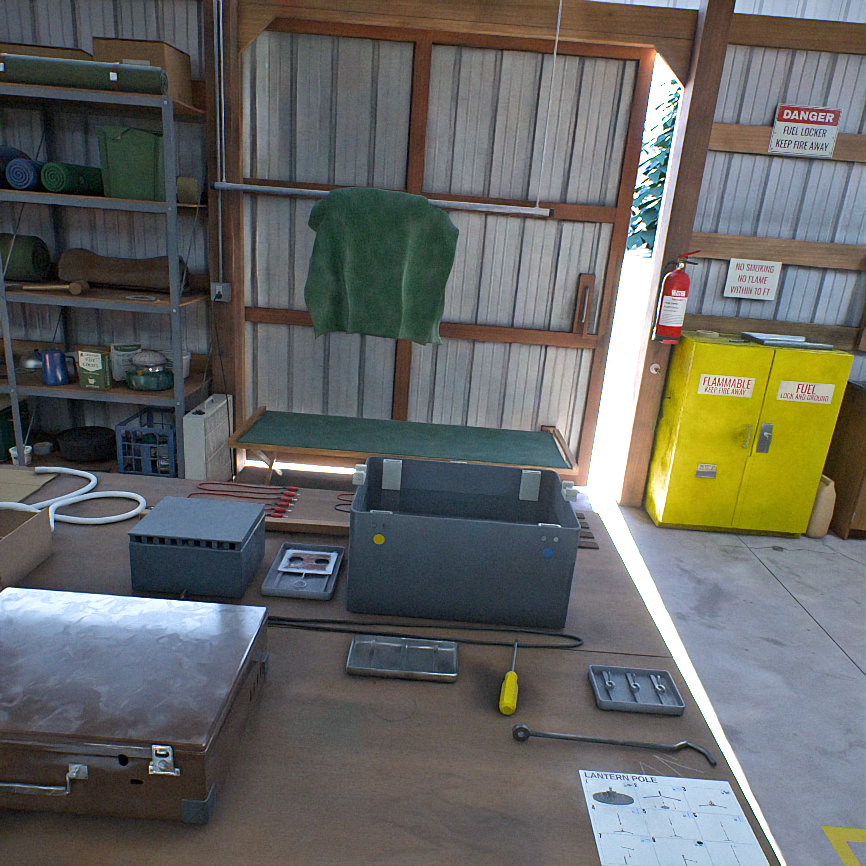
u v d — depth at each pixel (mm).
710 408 3738
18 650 991
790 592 3378
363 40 3724
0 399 3830
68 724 861
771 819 2032
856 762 2287
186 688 941
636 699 1184
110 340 4197
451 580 1357
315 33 3689
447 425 4214
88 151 3876
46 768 861
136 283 3763
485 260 4076
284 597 1424
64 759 856
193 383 3944
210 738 866
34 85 3171
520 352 4243
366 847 878
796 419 3747
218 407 3843
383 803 945
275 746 1030
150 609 1114
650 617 1459
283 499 1884
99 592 1389
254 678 1090
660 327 3785
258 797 939
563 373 4279
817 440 3783
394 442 3857
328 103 3826
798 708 2531
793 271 3983
